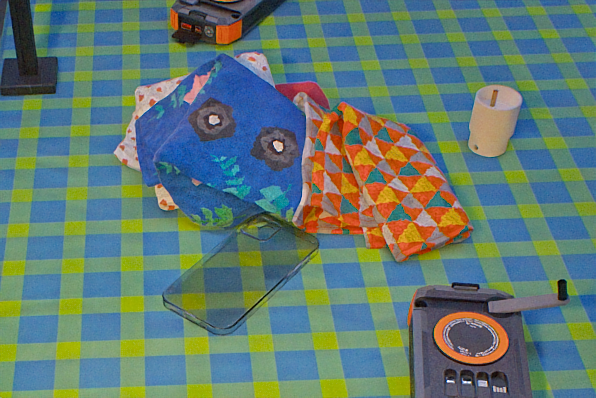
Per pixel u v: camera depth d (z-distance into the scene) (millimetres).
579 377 808
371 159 930
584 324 848
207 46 1166
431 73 1115
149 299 883
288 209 914
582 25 1176
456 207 918
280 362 828
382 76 1114
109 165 1016
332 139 943
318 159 921
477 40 1159
